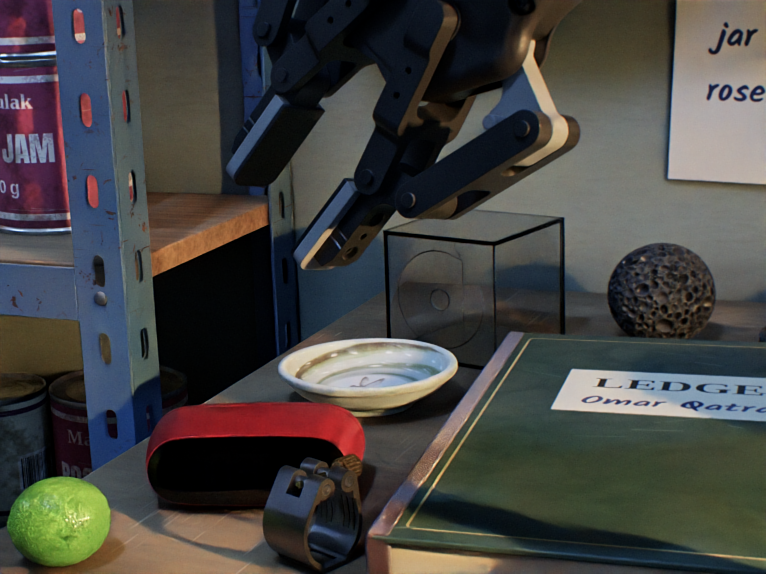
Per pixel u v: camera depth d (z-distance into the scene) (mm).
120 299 938
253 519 689
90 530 639
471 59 489
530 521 606
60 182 1034
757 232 985
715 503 612
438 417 809
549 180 1042
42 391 1219
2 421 1198
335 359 872
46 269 959
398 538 599
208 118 1156
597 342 840
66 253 983
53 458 1309
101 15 894
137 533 682
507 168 488
